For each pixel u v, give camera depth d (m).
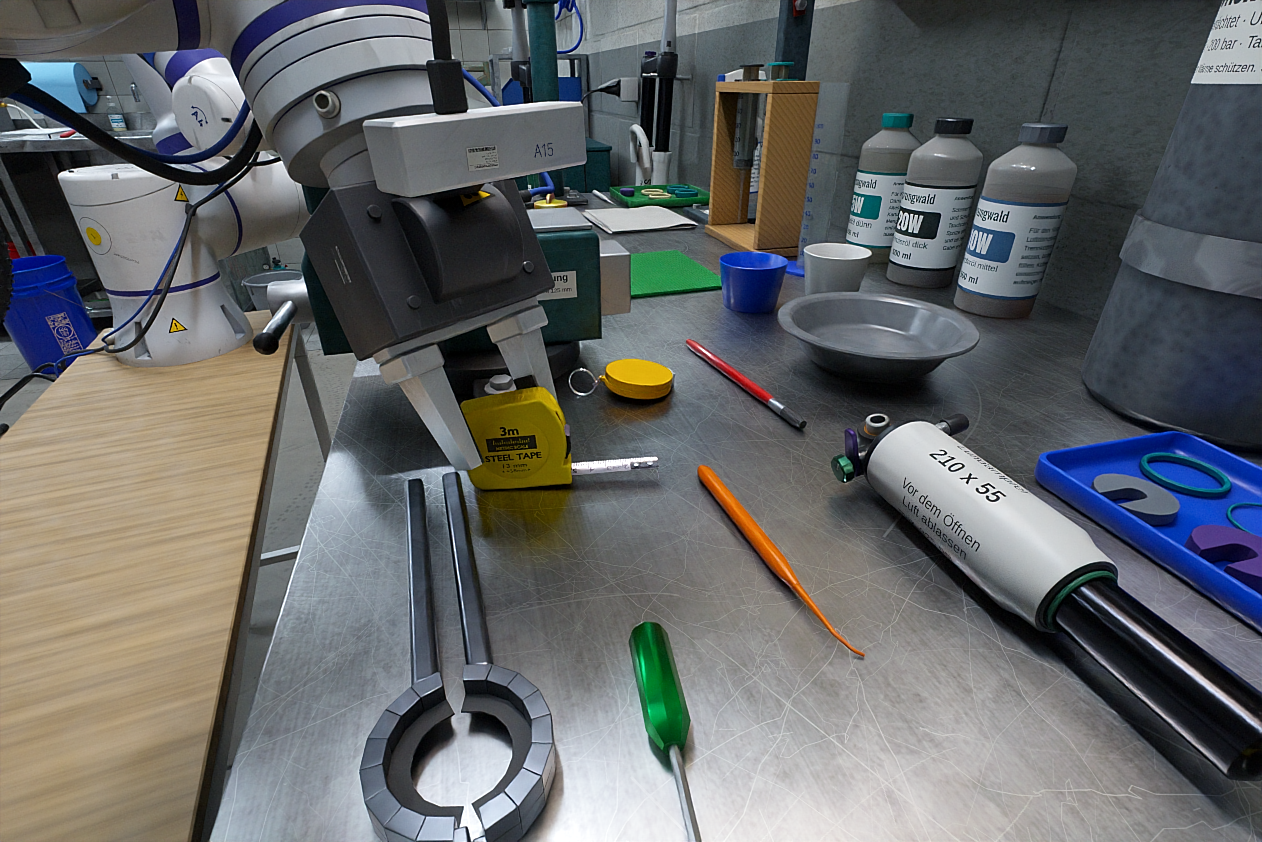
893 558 0.296
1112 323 0.415
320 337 0.434
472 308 0.298
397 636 0.256
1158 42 0.507
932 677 0.237
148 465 0.721
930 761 0.208
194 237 0.964
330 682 0.237
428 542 0.295
